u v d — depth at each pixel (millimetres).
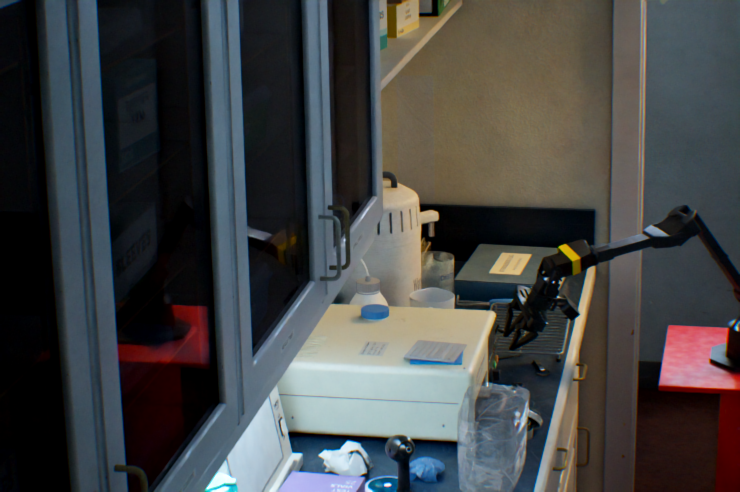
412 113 4622
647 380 6081
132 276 2047
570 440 4217
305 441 3500
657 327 6023
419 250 4073
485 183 4635
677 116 5803
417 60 4579
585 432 4776
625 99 4479
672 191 5878
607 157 4548
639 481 5318
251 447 3128
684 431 5695
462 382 3401
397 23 3905
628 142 4509
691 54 5735
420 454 3422
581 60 4491
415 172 4666
